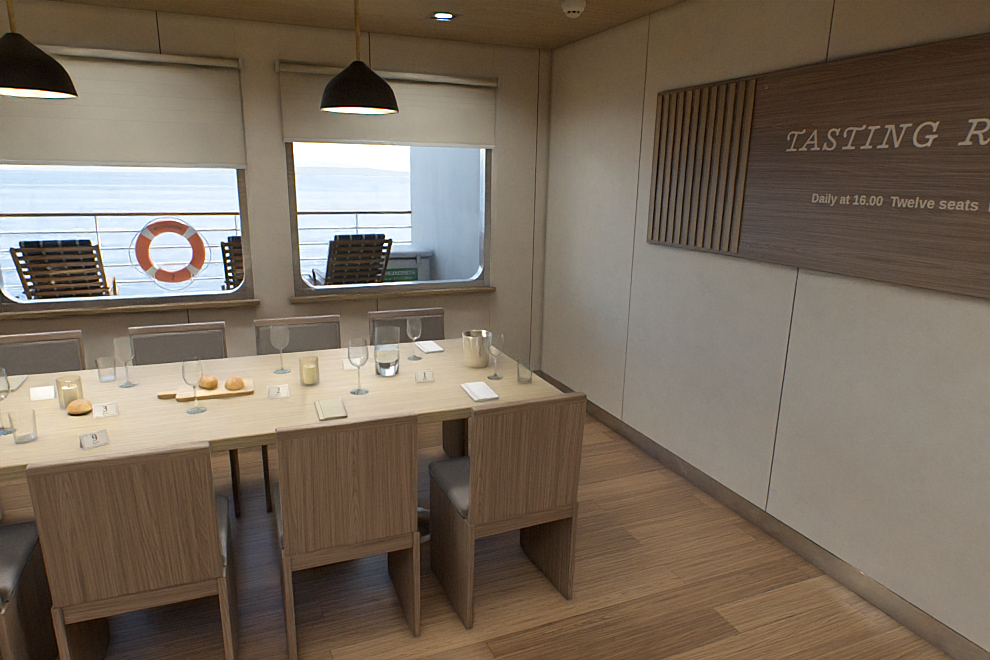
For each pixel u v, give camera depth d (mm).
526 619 2356
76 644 1850
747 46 2828
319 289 4254
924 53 2102
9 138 3421
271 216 4030
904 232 2212
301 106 3928
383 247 6277
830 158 2459
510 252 4716
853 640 2275
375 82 2367
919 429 2240
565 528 2419
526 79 4452
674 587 2554
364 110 2611
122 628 2277
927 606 2263
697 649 2219
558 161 4518
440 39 4168
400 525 2111
